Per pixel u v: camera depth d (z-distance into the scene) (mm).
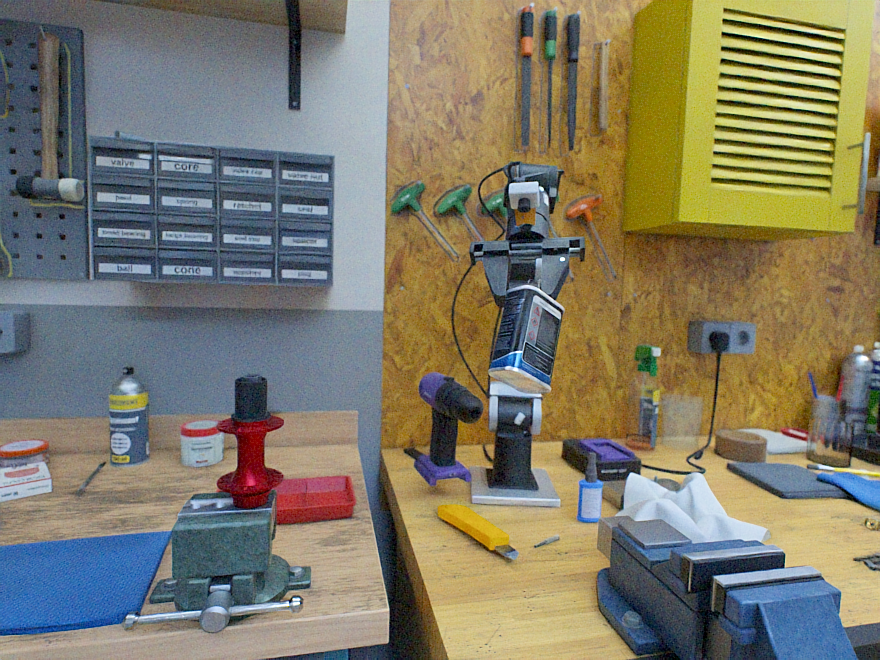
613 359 1254
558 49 1156
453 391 790
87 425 994
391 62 1079
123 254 861
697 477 822
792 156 1086
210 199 893
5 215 939
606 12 1174
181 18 988
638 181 1167
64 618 509
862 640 552
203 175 888
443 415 836
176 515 752
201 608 493
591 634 550
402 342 1135
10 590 551
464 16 1104
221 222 891
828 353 1397
